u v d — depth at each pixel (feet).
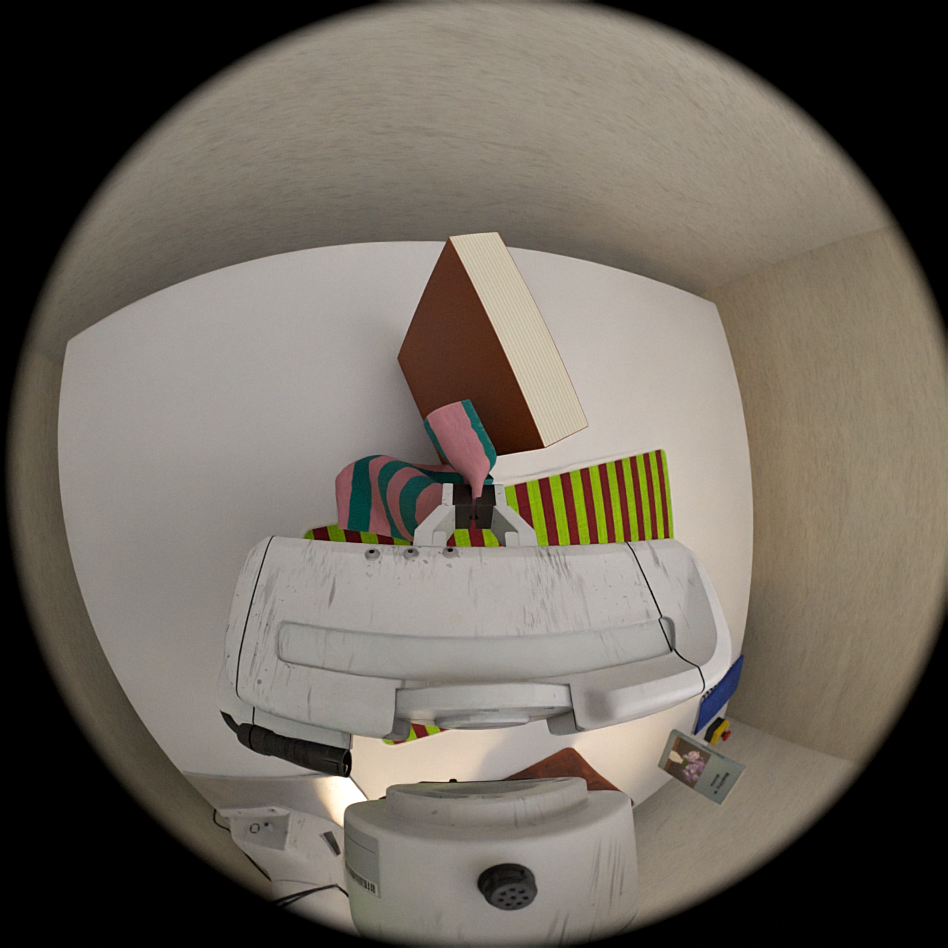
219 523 0.827
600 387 1.414
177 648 0.696
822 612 1.707
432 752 1.063
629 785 1.613
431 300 0.644
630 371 1.501
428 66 0.409
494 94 0.585
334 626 0.307
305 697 0.237
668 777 1.872
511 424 0.589
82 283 0.406
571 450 1.338
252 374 0.879
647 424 1.533
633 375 1.508
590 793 0.228
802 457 1.969
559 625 0.332
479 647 0.316
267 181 0.726
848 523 1.518
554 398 0.537
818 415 1.739
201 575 0.783
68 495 0.479
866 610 1.201
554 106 0.648
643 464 1.498
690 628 0.316
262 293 0.875
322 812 0.790
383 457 0.909
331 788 0.839
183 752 0.576
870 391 1.169
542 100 0.617
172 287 0.700
